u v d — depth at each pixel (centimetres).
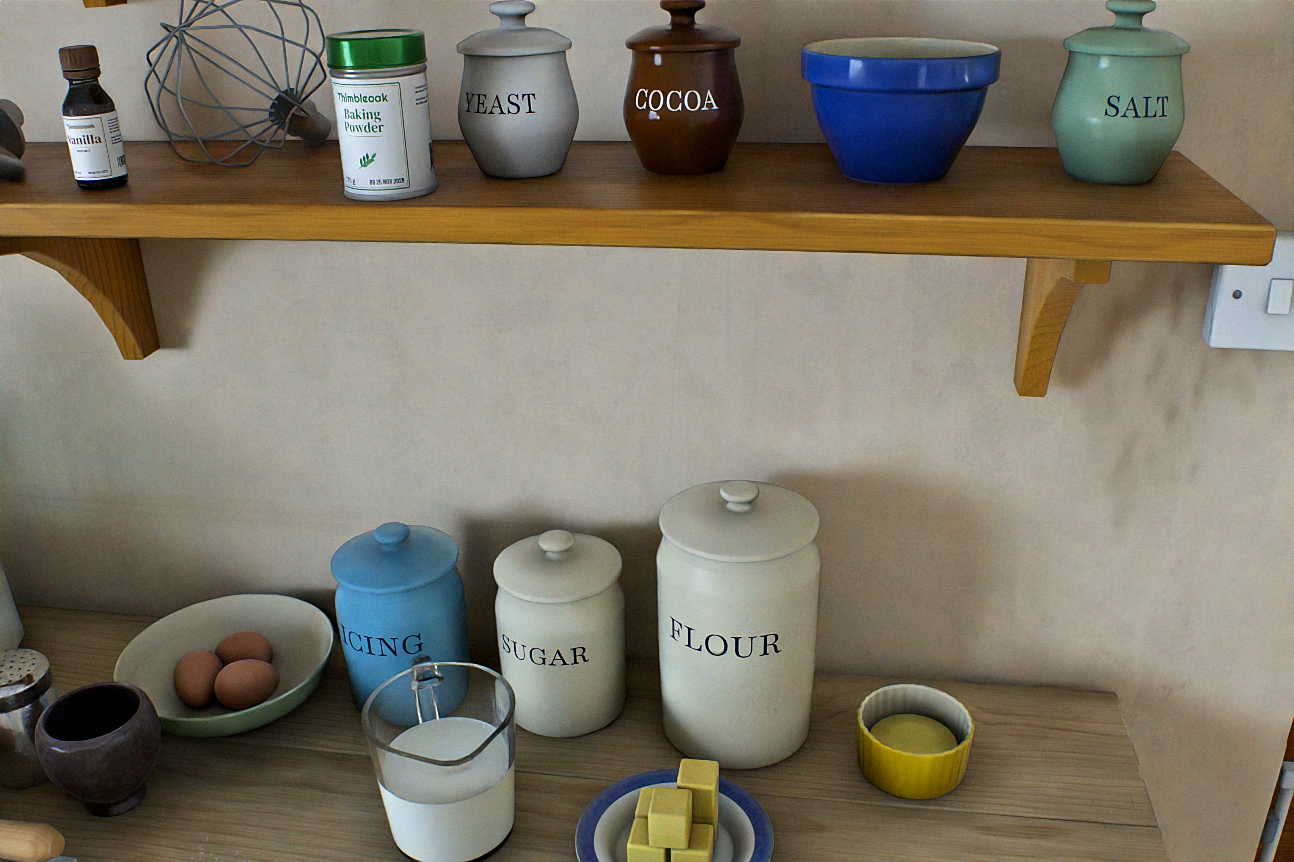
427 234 70.9
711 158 75.8
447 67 88.5
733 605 85.6
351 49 67.9
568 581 91.9
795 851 84.4
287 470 106.2
